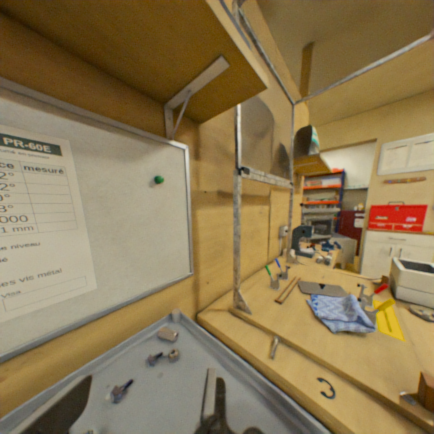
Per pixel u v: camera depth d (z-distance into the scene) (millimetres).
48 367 302
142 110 375
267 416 254
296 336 448
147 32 246
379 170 2269
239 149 497
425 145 2001
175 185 450
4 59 240
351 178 3542
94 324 346
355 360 384
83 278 315
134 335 381
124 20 233
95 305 335
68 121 280
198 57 283
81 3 219
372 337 448
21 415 264
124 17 230
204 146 530
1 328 252
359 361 382
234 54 278
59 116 272
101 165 319
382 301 610
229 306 579
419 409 305
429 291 592
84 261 313
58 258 286
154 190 405
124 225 360
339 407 313
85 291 319
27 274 263
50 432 91
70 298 304
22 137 247
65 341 314
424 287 598
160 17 228
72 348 323
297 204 1450
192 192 511
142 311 423
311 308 566
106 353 339
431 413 301
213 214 597
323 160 959
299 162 986
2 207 240
